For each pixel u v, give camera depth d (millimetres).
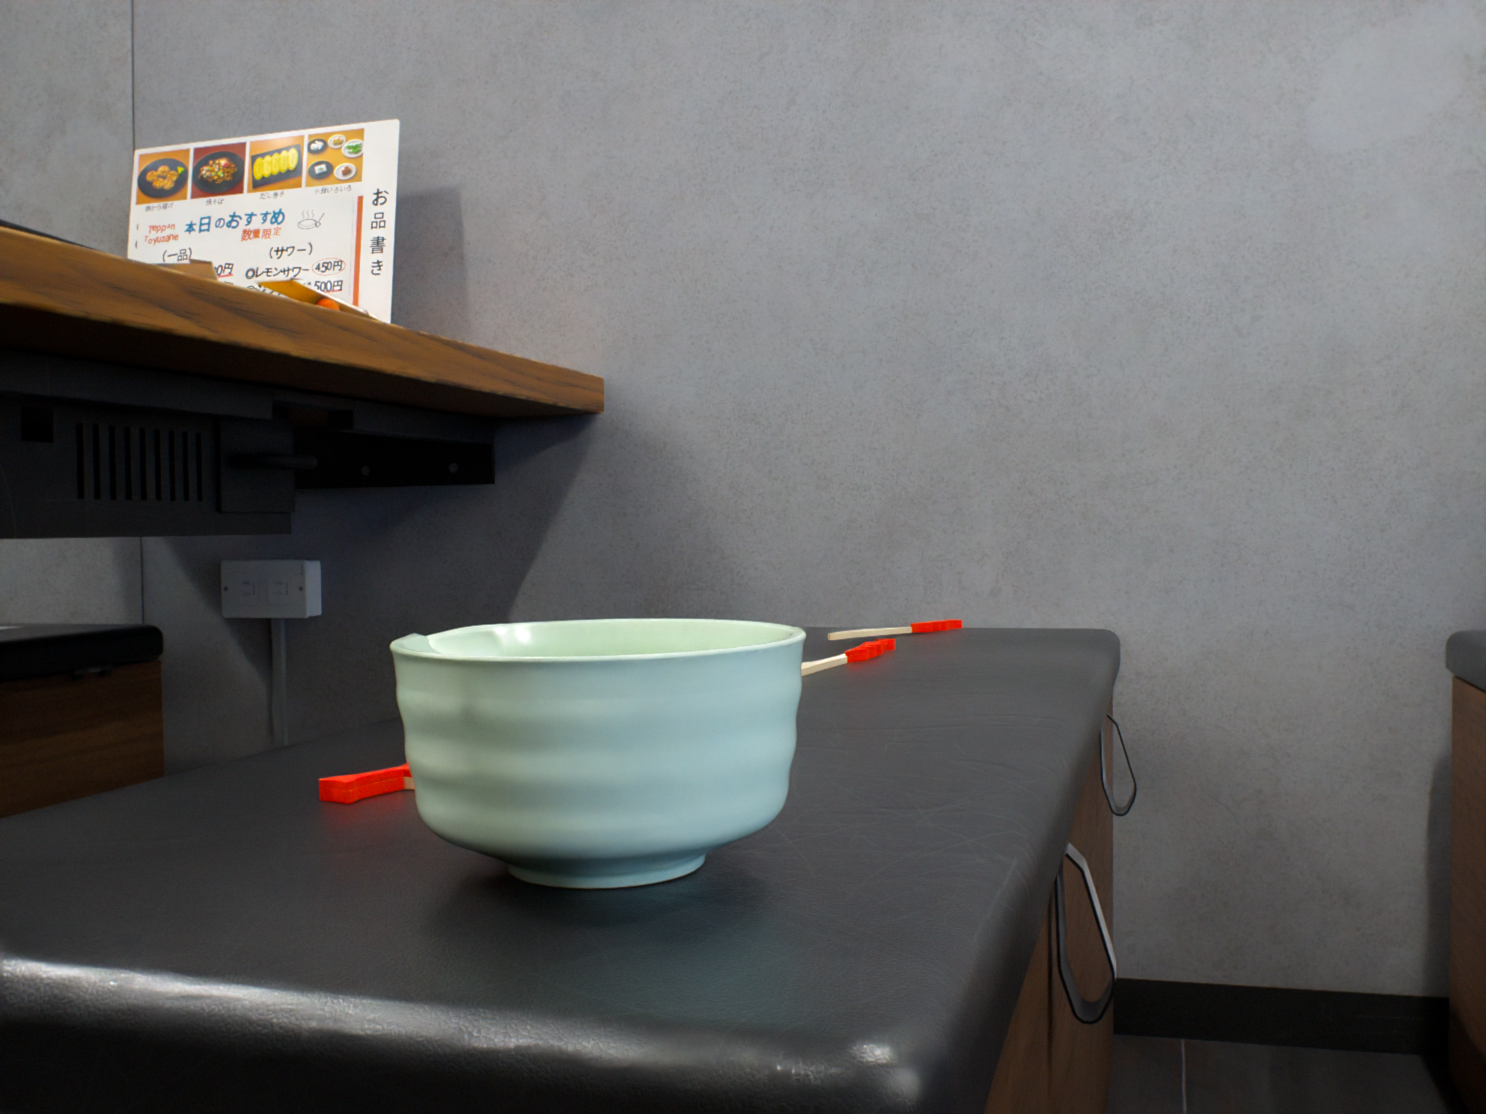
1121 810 1070
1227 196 1413
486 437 1613
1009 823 506
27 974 350
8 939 370
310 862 445
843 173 1521
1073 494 1464
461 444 1639
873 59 1508
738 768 395
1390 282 1373
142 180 1709
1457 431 1360
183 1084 330
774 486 1553
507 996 324
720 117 1557
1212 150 1415
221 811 530
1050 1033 641
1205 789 1437
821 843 468
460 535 1661
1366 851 1395
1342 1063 1373
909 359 1507
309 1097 321
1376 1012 1397
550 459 1626
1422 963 1384
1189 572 1435
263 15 1714
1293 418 1402
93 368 1015
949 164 1489
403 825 498
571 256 1611
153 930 376
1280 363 1404
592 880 408
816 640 1269
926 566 1509
